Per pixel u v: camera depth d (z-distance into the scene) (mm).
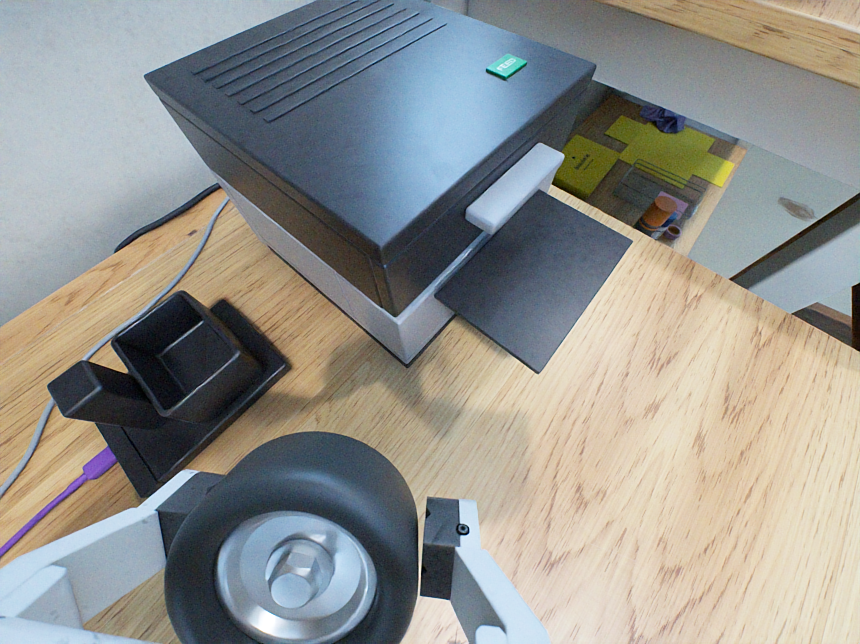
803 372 248
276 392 242
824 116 241
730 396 240
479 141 147
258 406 238
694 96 285
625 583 188
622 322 269
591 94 1281
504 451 223
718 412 234
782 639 175
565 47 326
